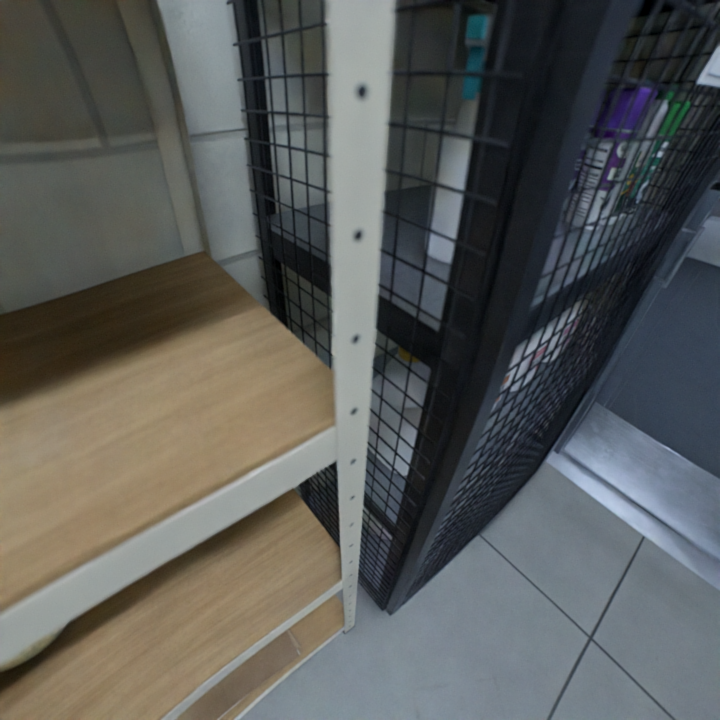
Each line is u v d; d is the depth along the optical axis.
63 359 0.340
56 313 0.408
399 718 0.826
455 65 0.653
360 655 0.937
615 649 0.941
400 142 0.682
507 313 0.281
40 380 0.314
